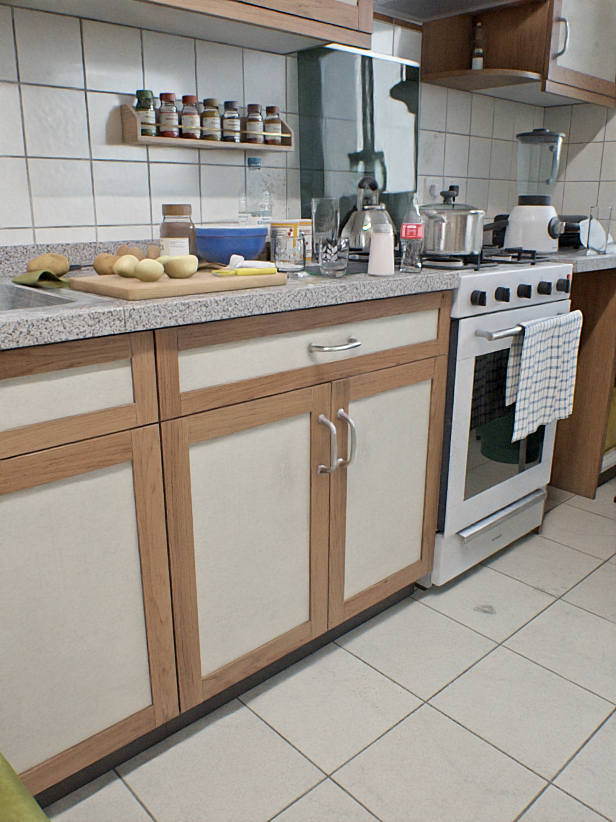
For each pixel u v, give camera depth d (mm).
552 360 1813
